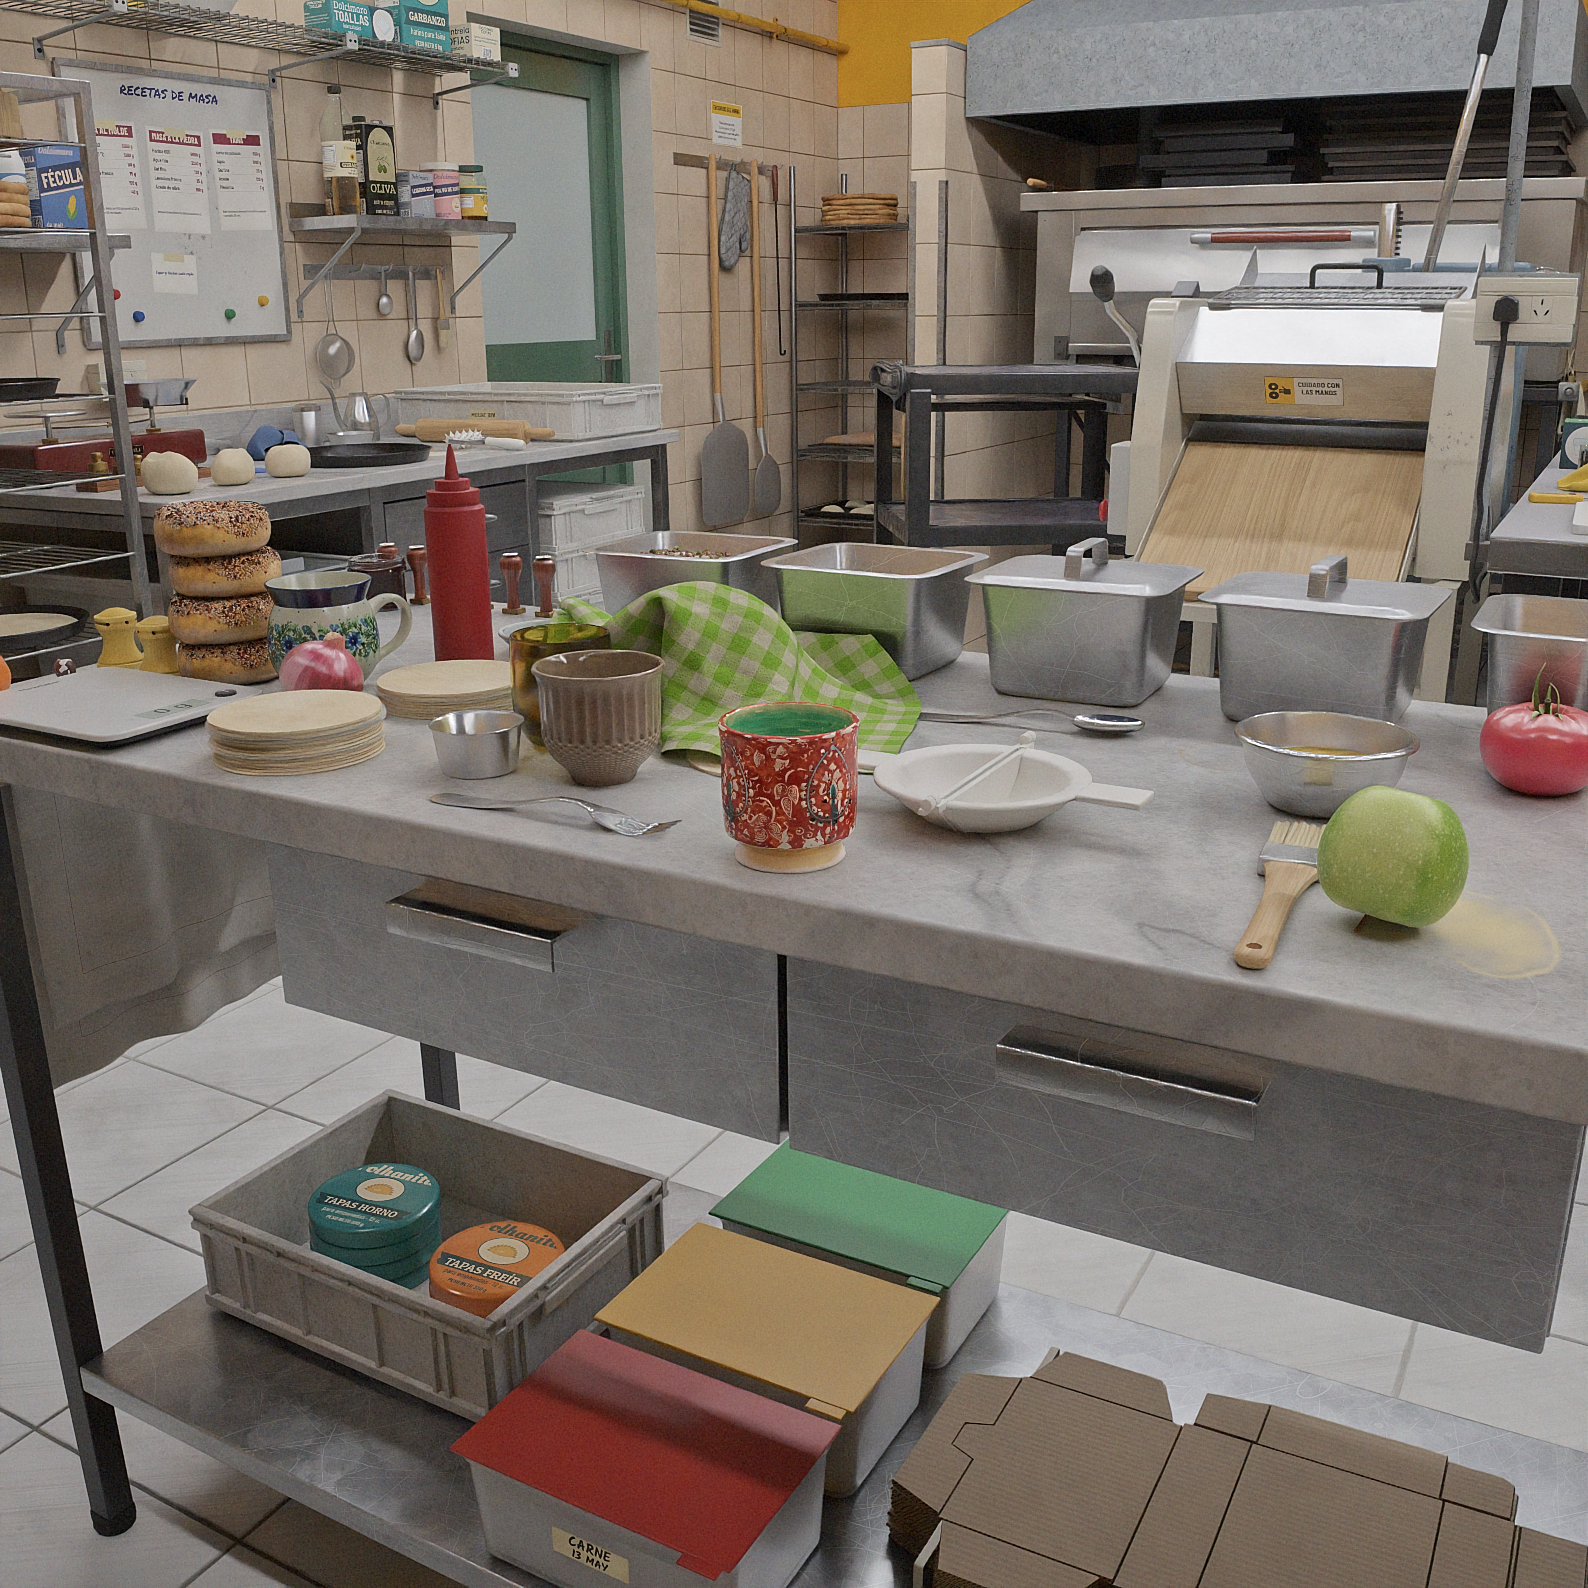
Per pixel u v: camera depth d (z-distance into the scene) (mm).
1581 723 1027
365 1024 1126
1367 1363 1842
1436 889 793
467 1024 1072
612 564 1490
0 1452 1712
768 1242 1614
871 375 4273
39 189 3118
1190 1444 1320
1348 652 1174
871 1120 922
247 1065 2613
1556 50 3975
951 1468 1298
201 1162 2313
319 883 1110
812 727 968
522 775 1125
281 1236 1682
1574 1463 1368
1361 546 2452
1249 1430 1335
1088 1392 1388
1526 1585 1158
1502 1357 1844
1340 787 981
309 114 3860
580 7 4712
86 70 3292
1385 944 813
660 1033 986
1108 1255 2069
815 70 5985
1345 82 4249
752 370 5895
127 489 2740
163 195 3513
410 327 4285
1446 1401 1772
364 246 4091
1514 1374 1814
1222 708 1249
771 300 5943
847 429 6542
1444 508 2426
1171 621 1324
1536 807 1029
